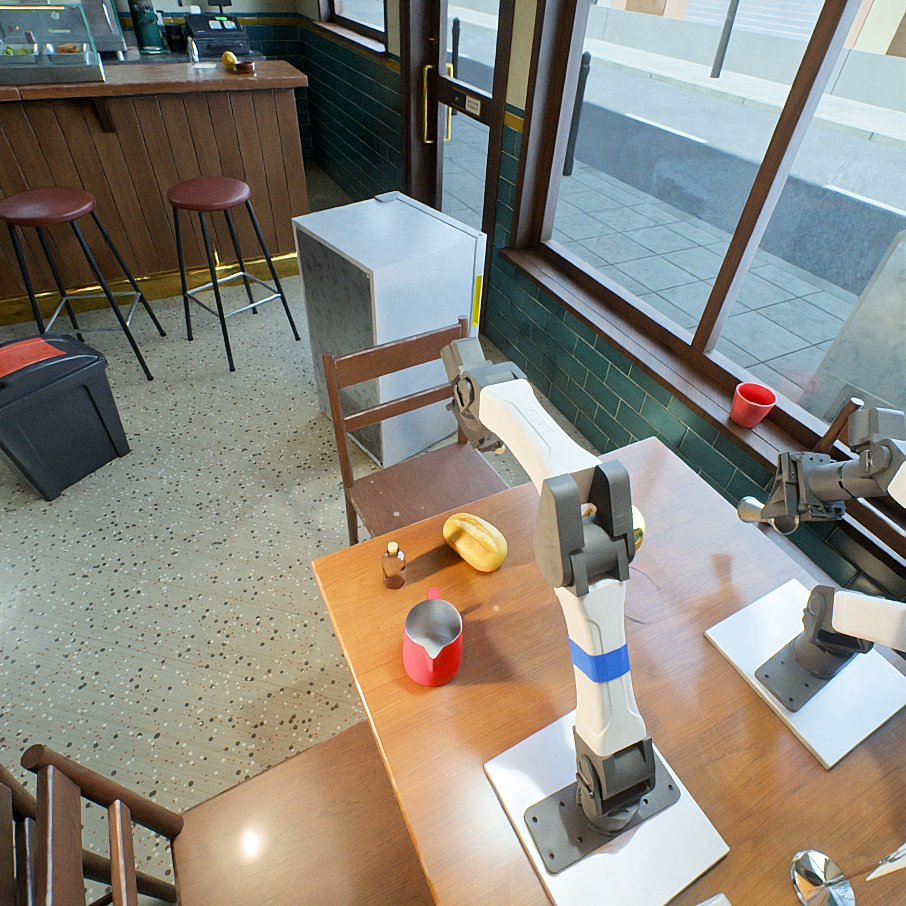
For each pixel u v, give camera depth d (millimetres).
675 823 696
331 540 1914
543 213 2339
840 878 633
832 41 1240
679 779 744
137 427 2298
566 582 572
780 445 1555
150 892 1091
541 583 963
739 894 656
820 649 808
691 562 1009
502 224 2491
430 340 1385
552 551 574
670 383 1757
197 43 3750
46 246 2364
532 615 916
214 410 2399
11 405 1715
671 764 758
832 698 822
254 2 4146
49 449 1913
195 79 2391
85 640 1613
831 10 1222
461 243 1773
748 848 690
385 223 1862
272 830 919
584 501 611
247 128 2761
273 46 4364
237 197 2276
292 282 3296
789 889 662
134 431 2280
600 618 587
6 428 1745
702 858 670
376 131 3513
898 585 1346
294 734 1449
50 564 1797
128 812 778
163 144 2645
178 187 2295
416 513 1436
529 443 621
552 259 2370
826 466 844
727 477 1729
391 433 2056
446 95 2848
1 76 2141
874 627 699
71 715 1460
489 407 691
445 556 996
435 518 1060
